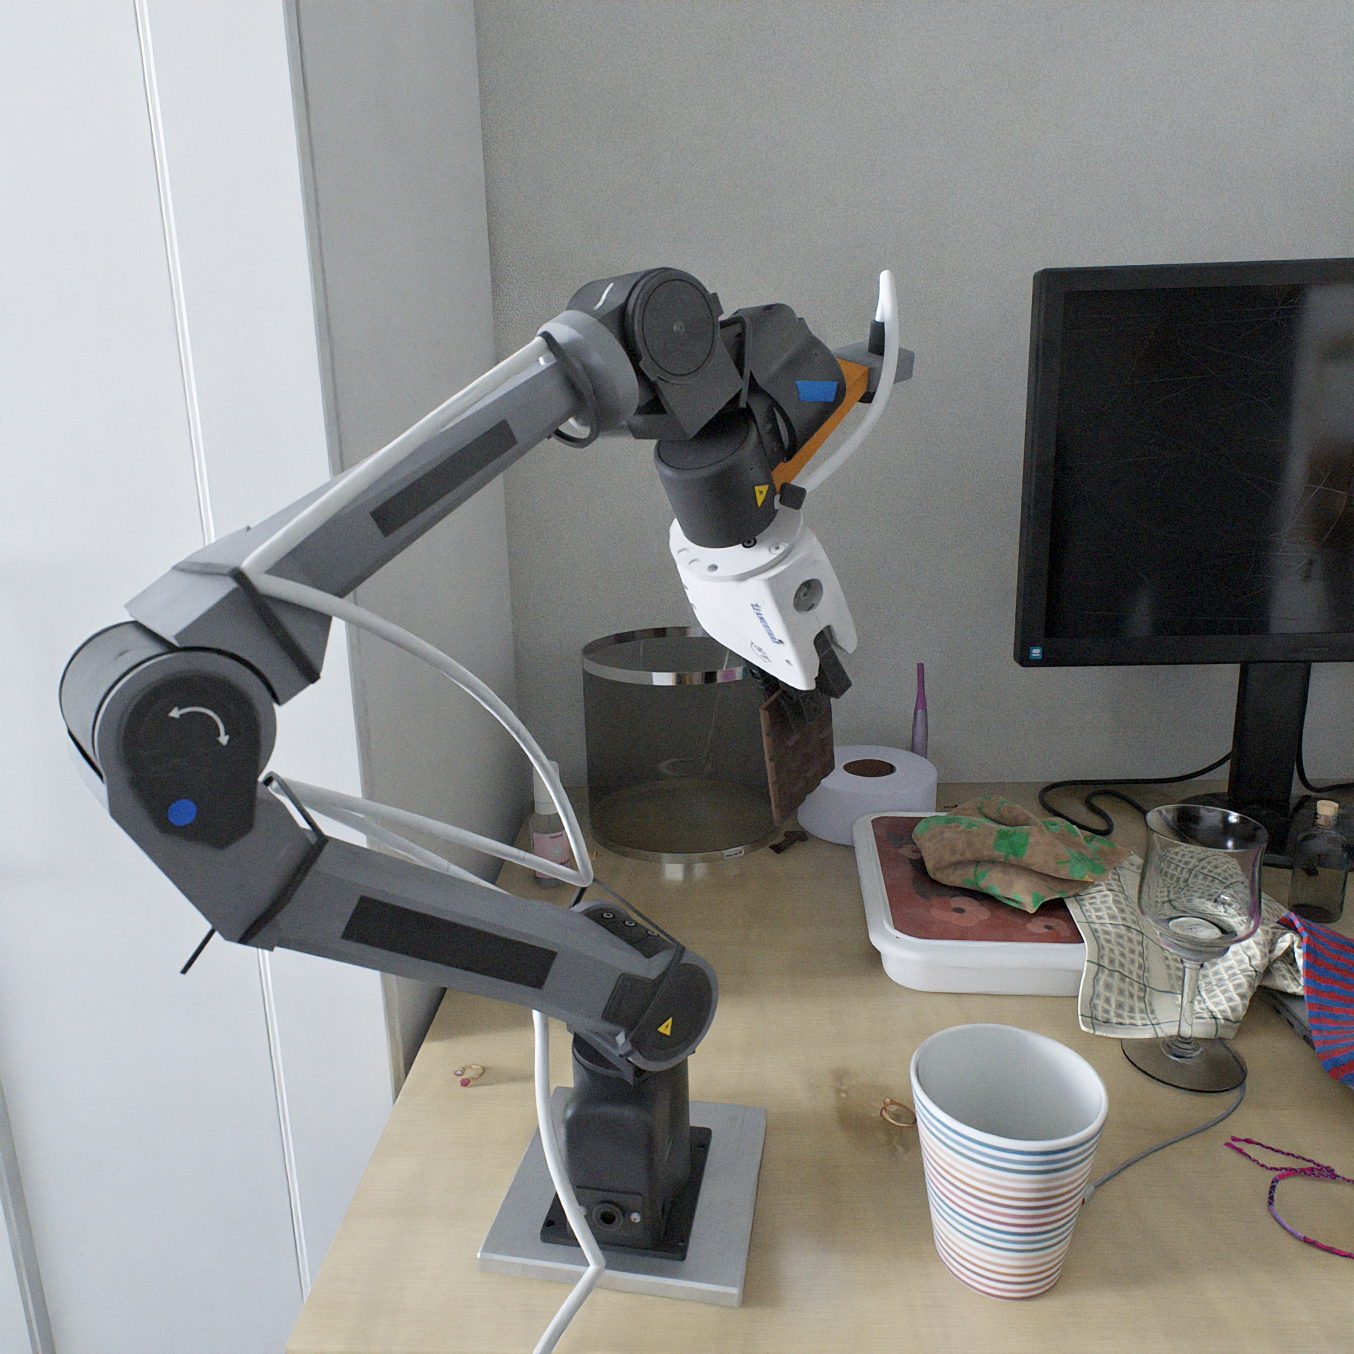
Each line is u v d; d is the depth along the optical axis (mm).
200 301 603
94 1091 739
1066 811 1094
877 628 1165
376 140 713
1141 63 1025
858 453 1122
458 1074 669
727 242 1078
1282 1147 596
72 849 696
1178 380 924
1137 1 1012
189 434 630
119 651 361
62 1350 794
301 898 398
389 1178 591
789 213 1069
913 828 956
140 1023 725
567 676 1193
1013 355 1092
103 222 603
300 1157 736
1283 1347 471
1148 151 1042
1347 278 897
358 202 674
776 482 549
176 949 710
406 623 763
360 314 674
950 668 1172
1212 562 959
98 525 644
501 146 1066
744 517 520
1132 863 942
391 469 401
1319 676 1157
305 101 594
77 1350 794
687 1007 521
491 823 1040
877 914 798
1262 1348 471
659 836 991
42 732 678
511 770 1146
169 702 341
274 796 381
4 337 620
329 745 663
